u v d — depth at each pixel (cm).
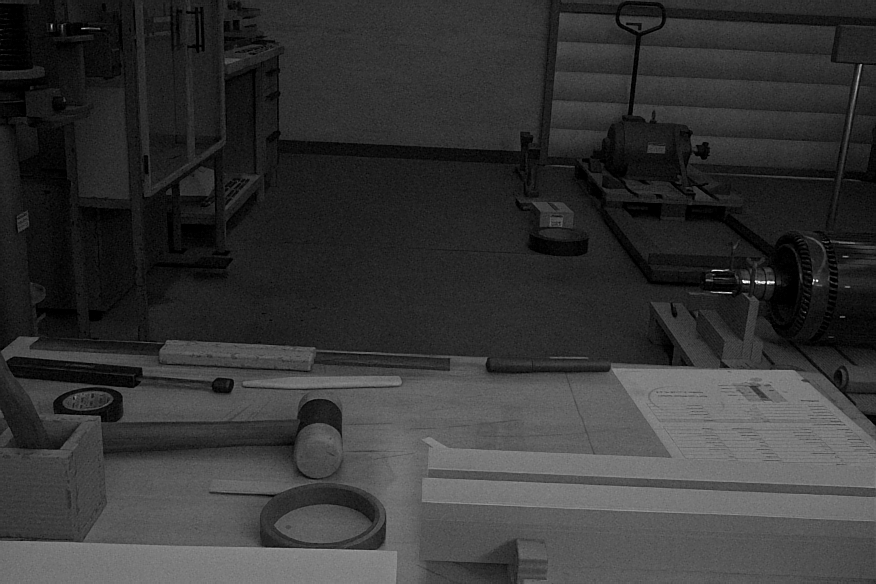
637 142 568.2
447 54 668.9
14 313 250.3
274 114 551.1
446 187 596.1
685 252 467.1
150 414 84.9
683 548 62.2
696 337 309.4
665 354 328.4
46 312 338.5
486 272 415.7
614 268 432.3
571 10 652.6
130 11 278.5
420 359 99.8
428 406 89.4
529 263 433.4
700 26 657.0
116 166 293.9
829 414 92.2
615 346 333.6
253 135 521.2
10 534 63.4
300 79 674.1
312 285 384.9
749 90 670.6
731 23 656.4
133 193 295.3
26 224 249.0
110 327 327.1
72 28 254.5
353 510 70.9
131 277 354.9
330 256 428.2
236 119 518.4
